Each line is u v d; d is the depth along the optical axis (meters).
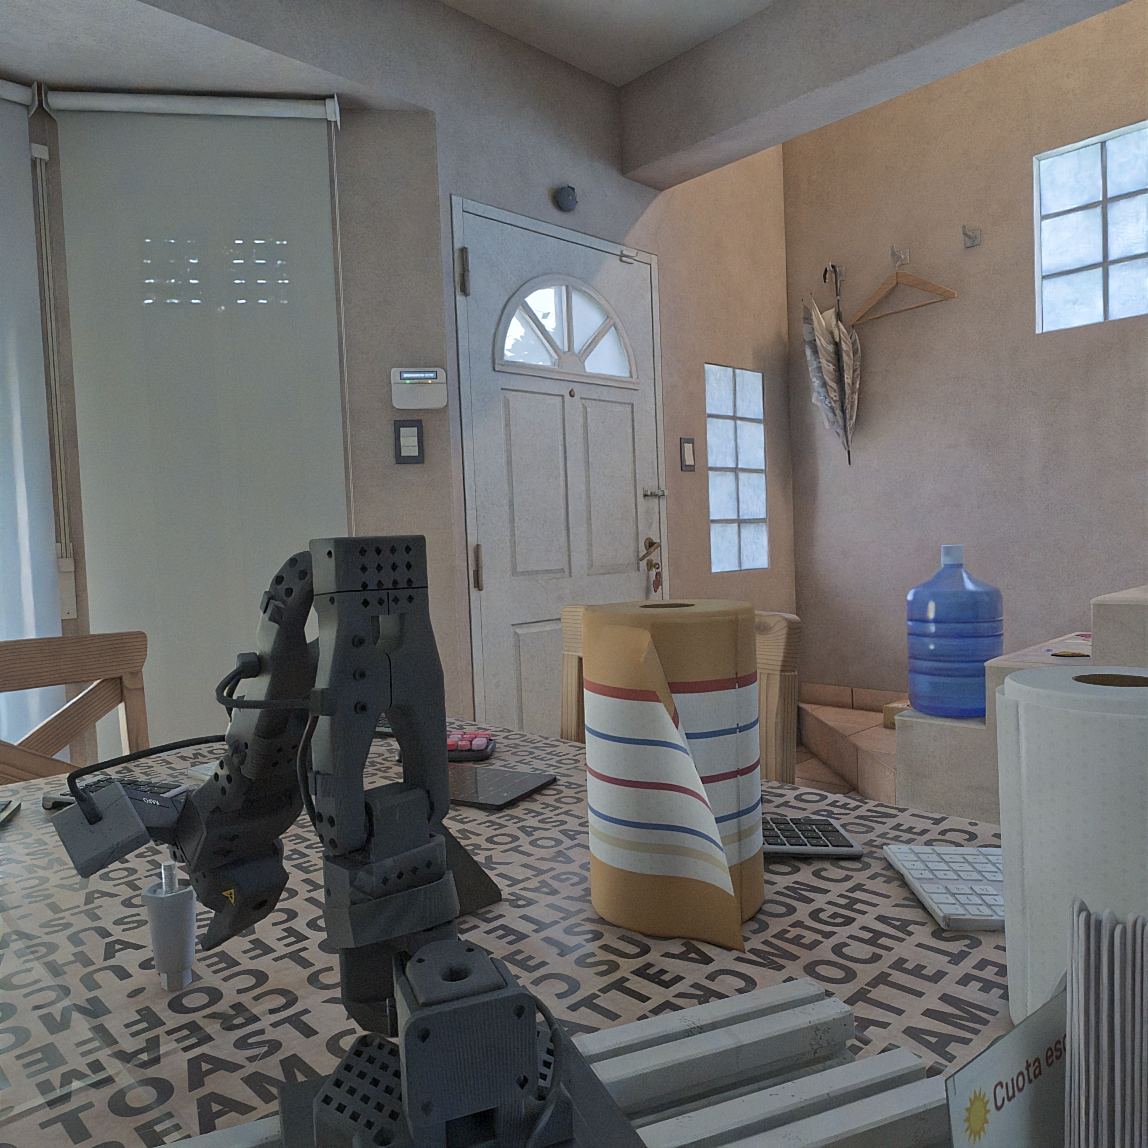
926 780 2.562
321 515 2.386
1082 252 2.926
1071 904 0.303
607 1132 0.362
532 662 2.688
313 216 2.354
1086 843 0.452
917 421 3.298
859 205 3.411
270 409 2.355
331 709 0.380
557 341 2.784
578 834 0.866
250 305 2.338
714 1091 0.433
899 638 3.399
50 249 2.273
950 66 2.333
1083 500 2.914
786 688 1.086
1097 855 0.449
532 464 2.686
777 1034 0.440
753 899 0.661
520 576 2.662
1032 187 2.969
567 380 2.783
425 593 0.418
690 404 3.221
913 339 3.290
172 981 0.587
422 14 2.402
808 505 3.647
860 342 3.441
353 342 2.422
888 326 3.357
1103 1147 0.292
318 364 2.370
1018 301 3.021
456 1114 0.331
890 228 3.328
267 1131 0.380
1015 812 0.493
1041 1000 0.479
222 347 2.331
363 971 0.411
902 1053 0.418
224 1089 0.478
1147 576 2.796
